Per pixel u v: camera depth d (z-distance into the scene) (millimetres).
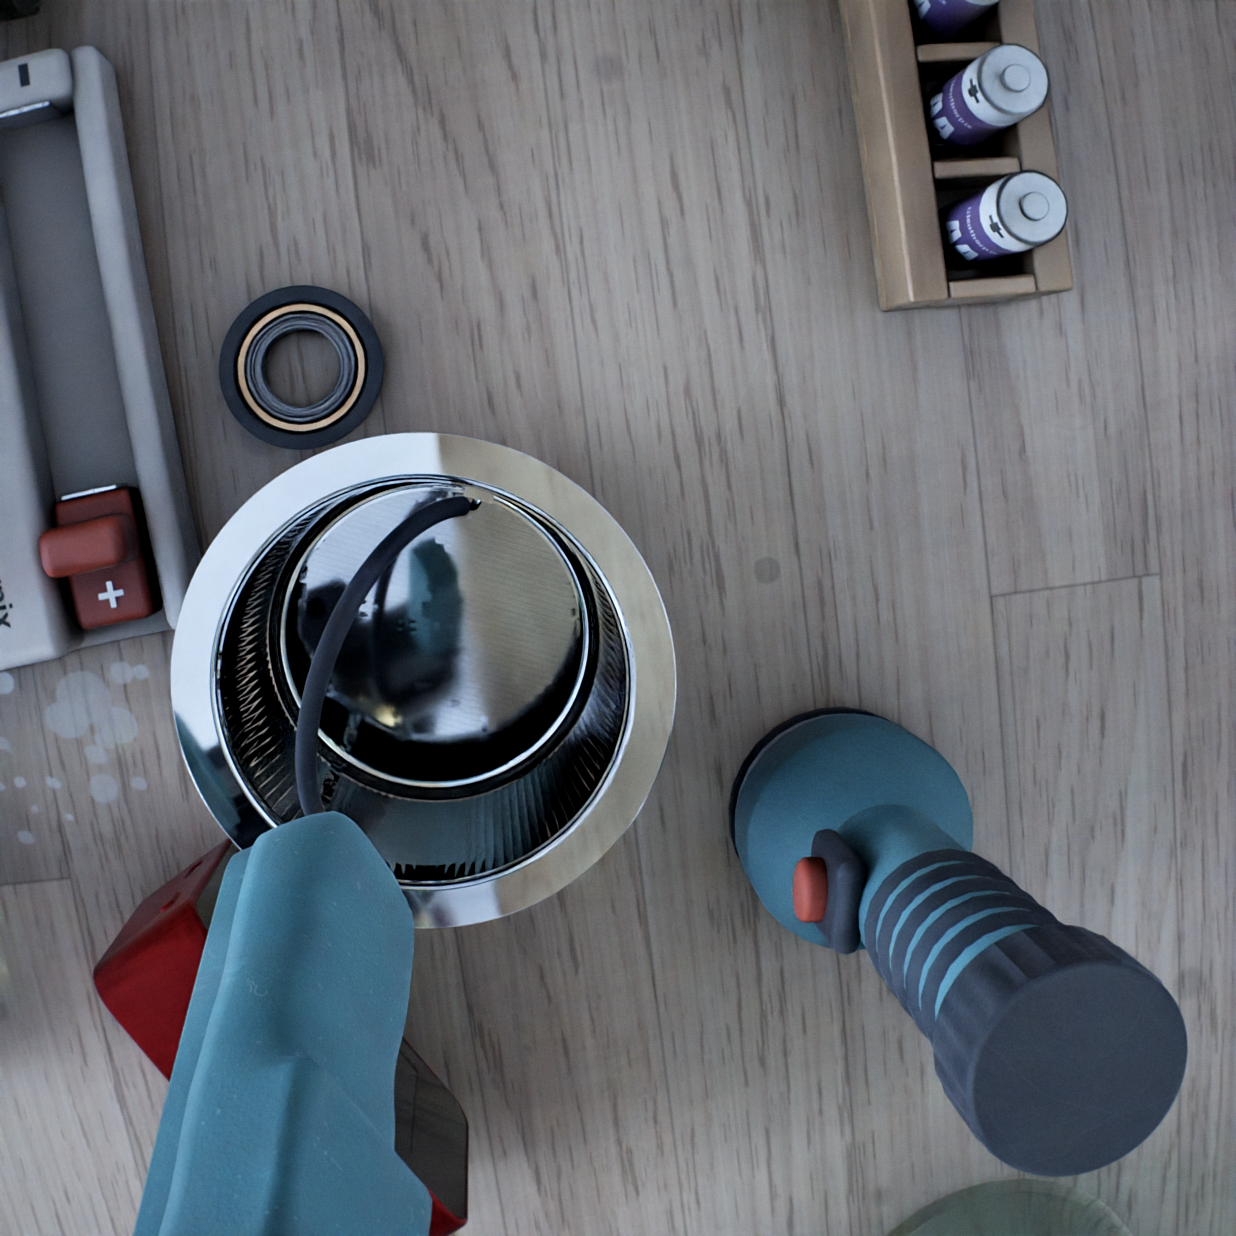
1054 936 203
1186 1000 360
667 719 269
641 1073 349
